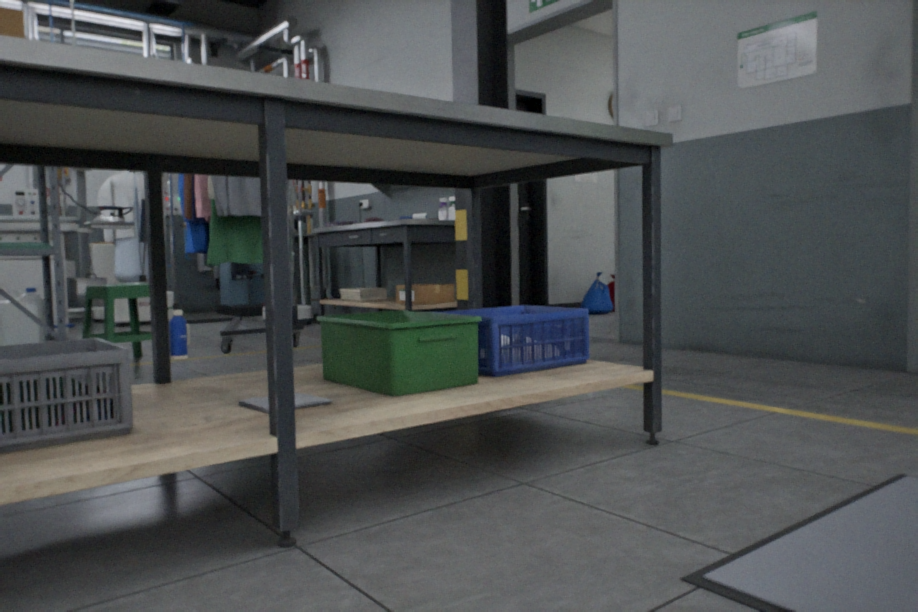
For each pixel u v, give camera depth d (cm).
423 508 160.7
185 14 816.6
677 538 140.7
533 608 113.8
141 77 118.7
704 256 404.5
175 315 422.6
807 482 173.1
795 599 113.1
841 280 346.2
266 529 150.2
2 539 147.7
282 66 823.7
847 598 113.0
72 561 135.4
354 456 204.8
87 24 756.2
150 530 151.0
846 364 346.5
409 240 523.1
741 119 382.5
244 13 858.0
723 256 395.2
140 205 682.3
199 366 392.7
